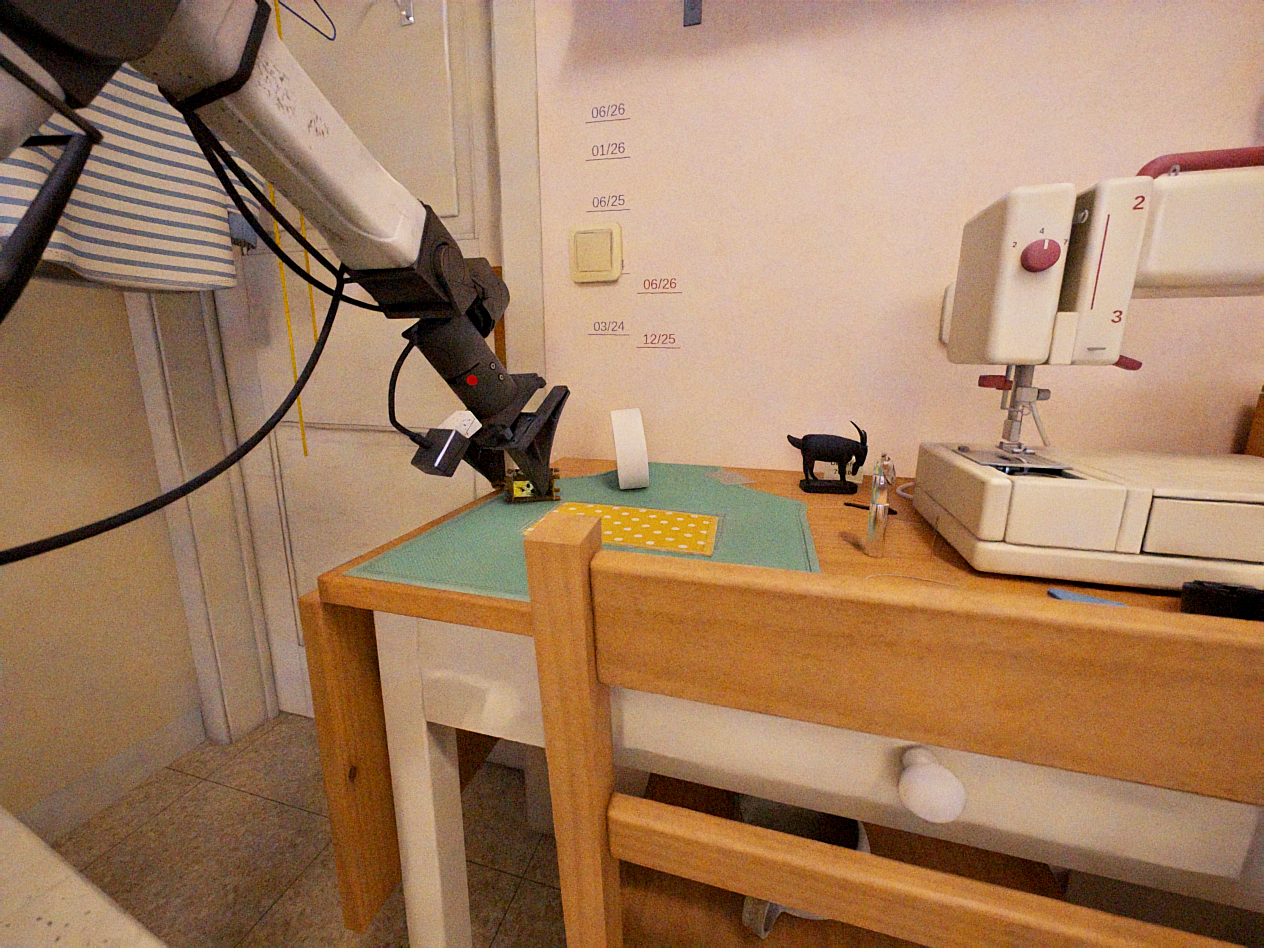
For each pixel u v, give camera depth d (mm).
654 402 778
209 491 1143
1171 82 549
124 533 1063
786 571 223
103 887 898
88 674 1018
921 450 510
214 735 1232
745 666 232
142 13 200
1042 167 593
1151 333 595
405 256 377
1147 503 334
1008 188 606
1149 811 275
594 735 265
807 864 264
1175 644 179
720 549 427
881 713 221
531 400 821
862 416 700
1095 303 353
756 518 510
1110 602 329
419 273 388
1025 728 205
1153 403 608
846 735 315
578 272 762
